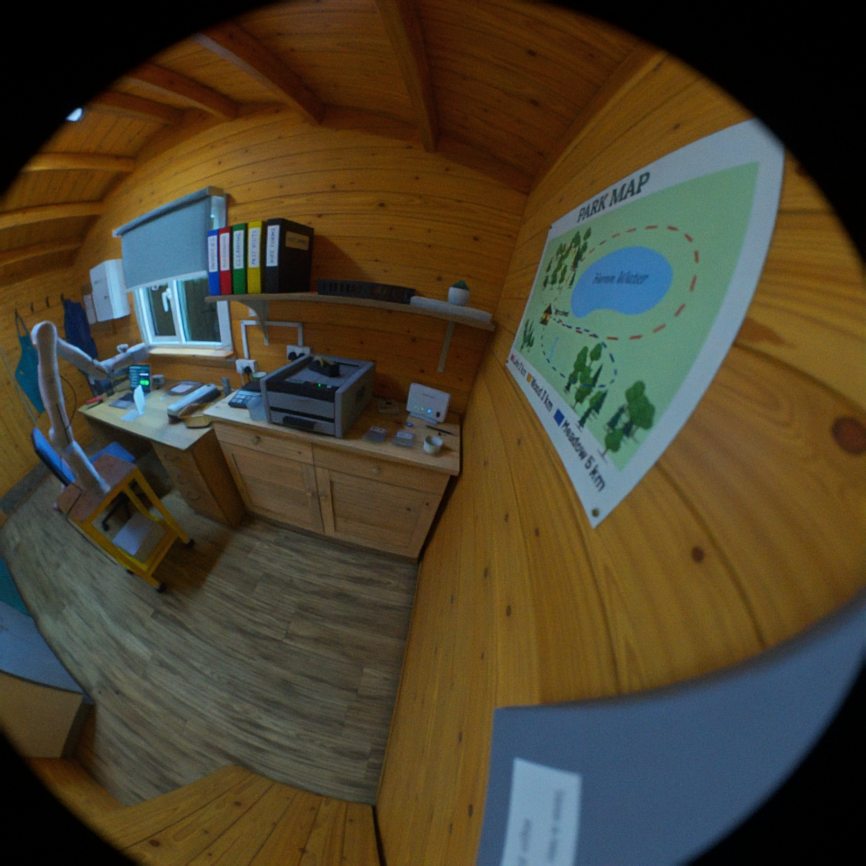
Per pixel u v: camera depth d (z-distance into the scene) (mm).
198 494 1175
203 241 724
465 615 482
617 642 128
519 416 486
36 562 546
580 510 235
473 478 763
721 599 67
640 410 169
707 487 97
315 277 934
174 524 1044
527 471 395
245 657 858
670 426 135
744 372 71
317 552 1423
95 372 520
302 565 1334
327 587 1266
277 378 834
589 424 247
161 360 1298
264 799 291
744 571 59
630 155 104
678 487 122
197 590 1026
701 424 107
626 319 188
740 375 74
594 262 240
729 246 54
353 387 904
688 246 90
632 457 173
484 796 138
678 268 108
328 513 1281
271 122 376
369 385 1126
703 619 73
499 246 759
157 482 1476
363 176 613
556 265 369
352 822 298
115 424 894
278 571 1267
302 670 893
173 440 913
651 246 132
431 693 492
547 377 379
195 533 1283
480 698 279
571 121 188
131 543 817
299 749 596
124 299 924
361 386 1003
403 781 365
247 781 353
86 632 530
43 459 484
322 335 1126
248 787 321
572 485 261
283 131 424
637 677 96
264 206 689
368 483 1076
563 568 233
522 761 75
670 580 107
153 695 521
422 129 381
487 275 850
